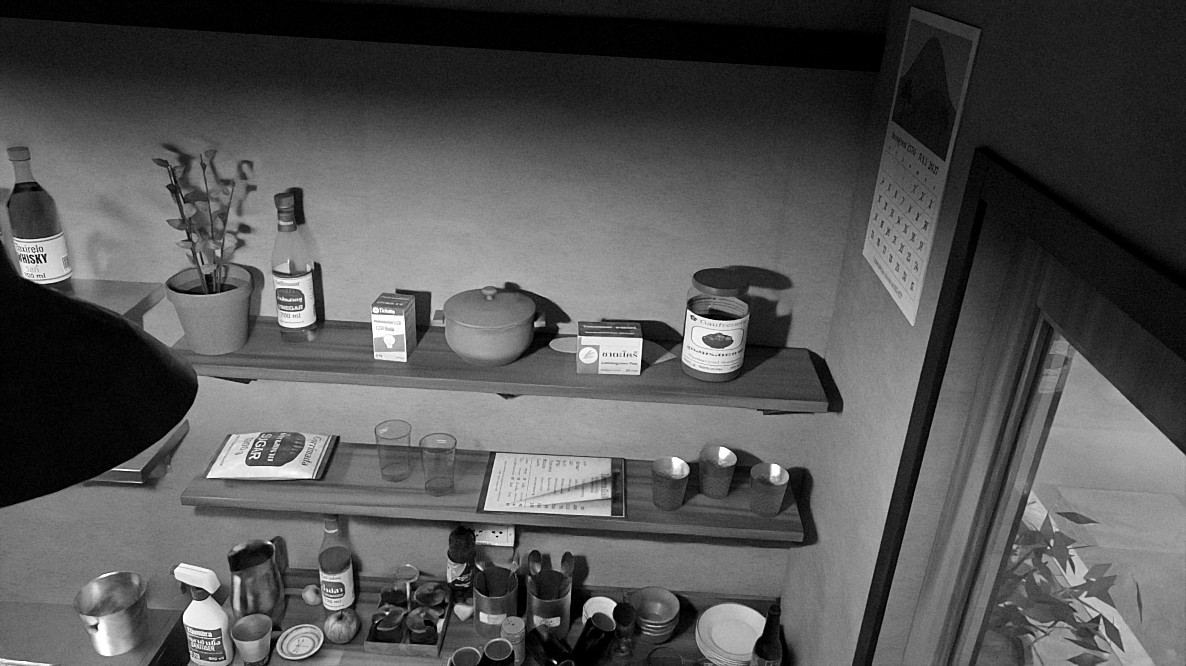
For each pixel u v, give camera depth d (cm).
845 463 159.1
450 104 158.5
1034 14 96.6
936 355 115.5
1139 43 76.8
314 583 203.7
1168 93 72.3
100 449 58.9
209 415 188.6
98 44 155.7
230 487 174.0
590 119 159.0
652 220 167.0
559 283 173.2
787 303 173.7
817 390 161.7
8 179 167.0
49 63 157.4
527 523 171.5
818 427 180.3
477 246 170.2
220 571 207.4
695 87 156.1
